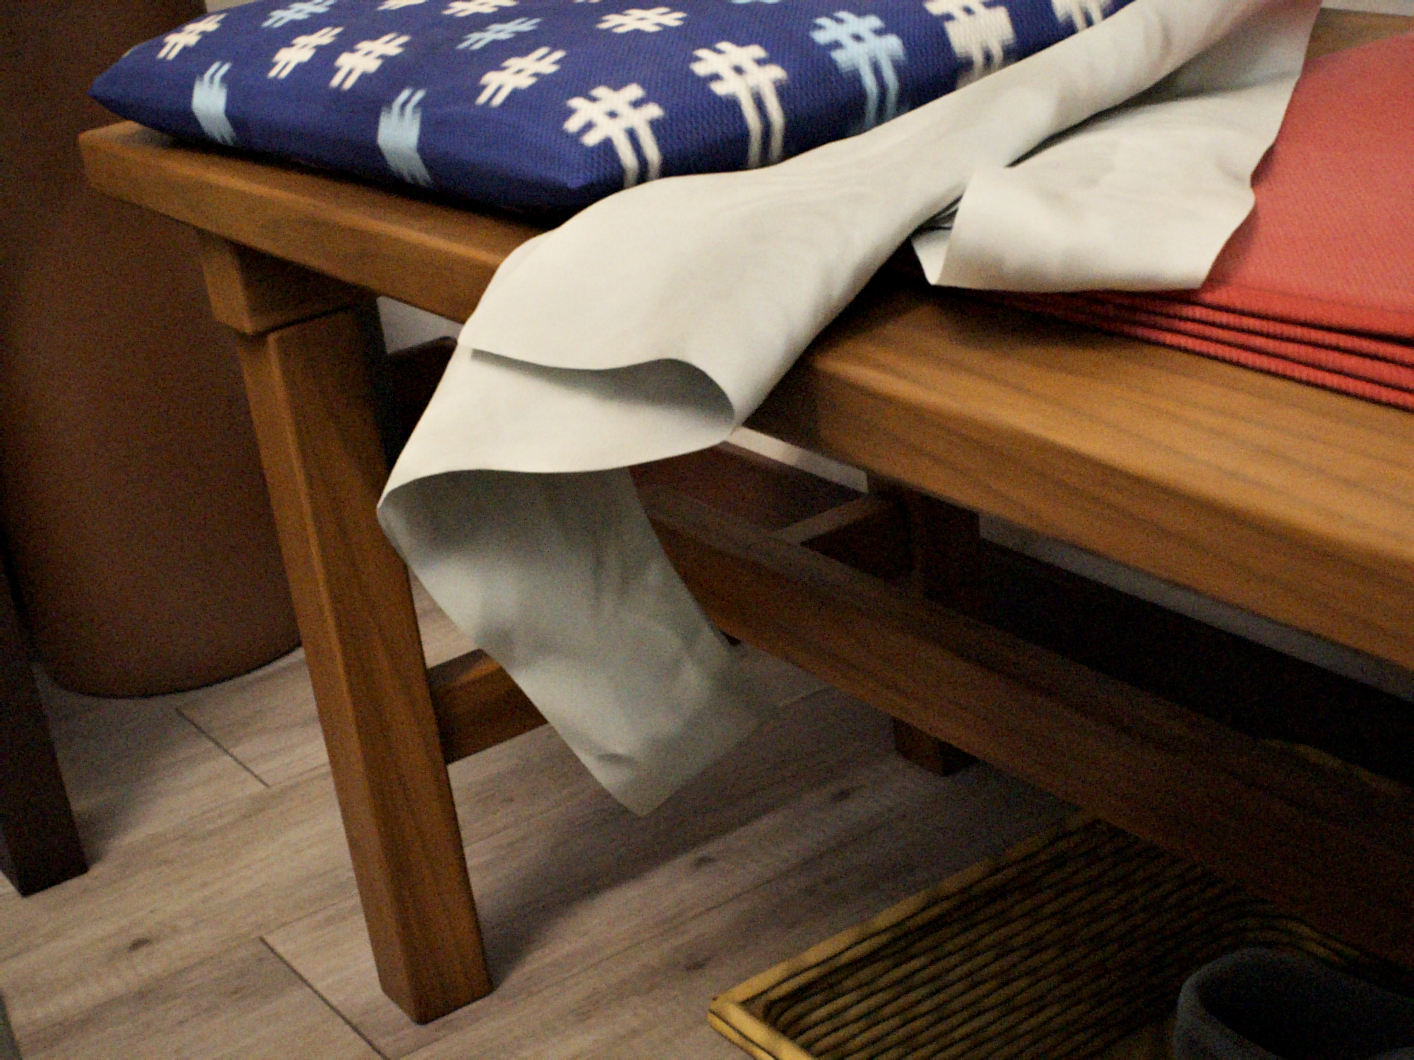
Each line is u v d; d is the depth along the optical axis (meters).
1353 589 0.428
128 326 1.346
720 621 1.034
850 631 0.943
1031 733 0.858
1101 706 0.828
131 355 1.353
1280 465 0.457
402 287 0.749
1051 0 0.776
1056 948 0.927
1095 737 0.825
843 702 1.309
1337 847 0.734
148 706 1.428
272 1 0.909
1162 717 0.814
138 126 0.985
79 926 1.182
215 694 1.432
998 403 0.512
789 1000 0.852
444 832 1.034
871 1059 0.881
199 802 1.297
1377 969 0.939
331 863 1.212
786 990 0.846
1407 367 0.480
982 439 0.511
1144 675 1.163
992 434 0.508
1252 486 0.449
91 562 1.402
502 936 1.122
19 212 1.311
